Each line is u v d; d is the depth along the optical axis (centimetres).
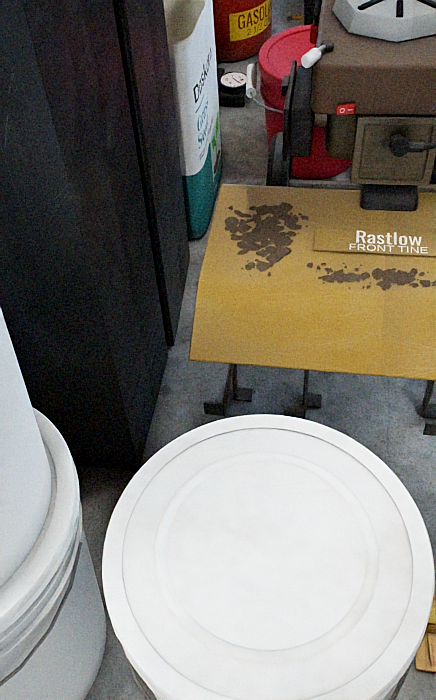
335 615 67.3
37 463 70.5
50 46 71.4
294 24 220.9
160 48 115.1
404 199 107.3
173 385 132.6
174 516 74.4
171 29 154.5
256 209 109.4
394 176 103.2
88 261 86.6
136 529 73.6
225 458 78.5
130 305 106.8
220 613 67.8
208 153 153.0
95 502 117.5
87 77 82.0
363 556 70.9
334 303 97.0
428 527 112.5
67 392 106.9
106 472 121.1
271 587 69.2
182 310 145.2
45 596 74.1
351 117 106.4
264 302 98.0
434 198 109.1
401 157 100.9
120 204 97.9
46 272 88.9
